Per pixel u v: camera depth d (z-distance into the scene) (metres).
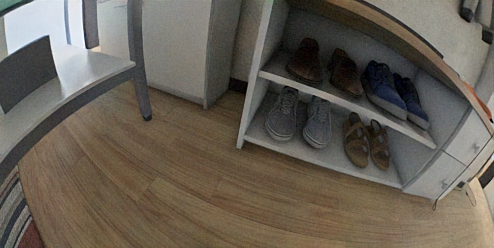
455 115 0.212
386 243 0.270
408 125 0.320
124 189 0.304
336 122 0.617
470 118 0.155
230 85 0.790
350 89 0.328
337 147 0.492
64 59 0.349
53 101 0.174
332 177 0.468
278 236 0.305
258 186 0.409
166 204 0.314
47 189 0.175
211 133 0.535
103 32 0.549
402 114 0.276
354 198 0.407
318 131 0.457
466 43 0.214
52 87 0.205
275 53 0.526
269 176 0.441
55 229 0.120
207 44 0.460
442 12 0.237
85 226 0.183
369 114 0.323
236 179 0.415
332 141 0.513
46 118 0.150
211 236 0.282
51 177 0.208
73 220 0.174
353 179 0.470
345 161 0.444
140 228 0.247
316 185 0.437
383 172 0.424
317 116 0.508
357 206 0.383
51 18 0.447
